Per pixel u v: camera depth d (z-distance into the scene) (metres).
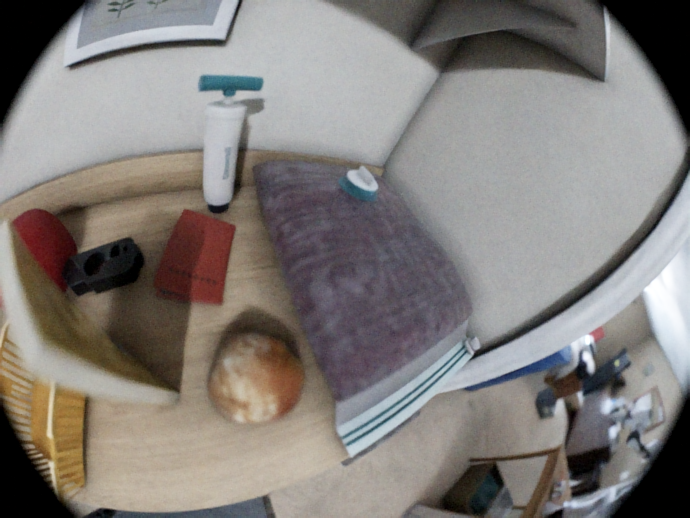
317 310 0.201
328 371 0.185
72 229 0.149
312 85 0.273
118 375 0.059
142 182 0.241
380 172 0.513
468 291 0.377
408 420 0.284
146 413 0.116
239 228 0.314
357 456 0.222
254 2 0.107
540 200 0.233
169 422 0.125
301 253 0.228
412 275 0.266
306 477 0.146
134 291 0.182
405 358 0.206
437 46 0.243
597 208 0.147
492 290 0.333
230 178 0.273
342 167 0.398
